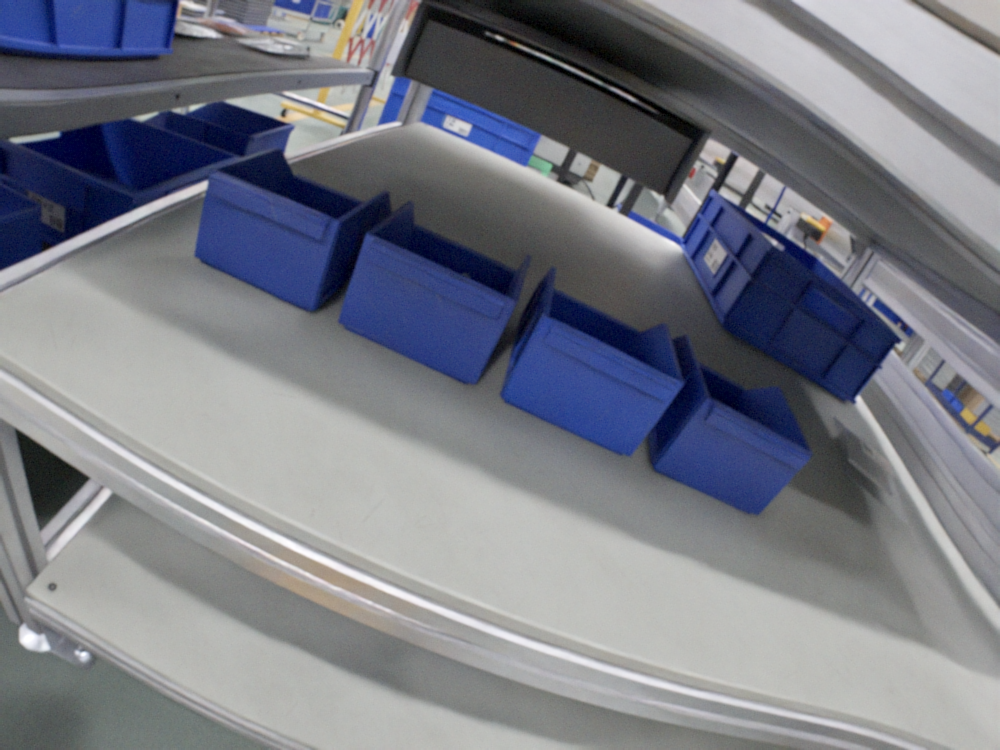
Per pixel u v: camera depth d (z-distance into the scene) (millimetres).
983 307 662
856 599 383
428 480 309
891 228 679
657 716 288
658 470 409
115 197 656
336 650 500
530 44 656
